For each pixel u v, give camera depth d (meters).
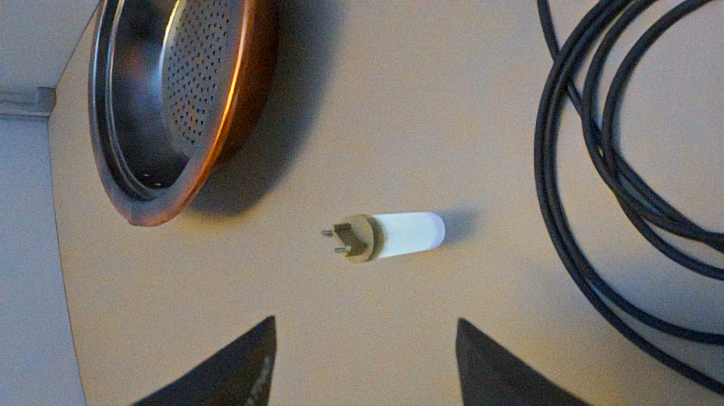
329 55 0.260
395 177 0.231
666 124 0.154
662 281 0.155
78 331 0.580
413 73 0.223
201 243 0.351
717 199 0.143
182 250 0.372
